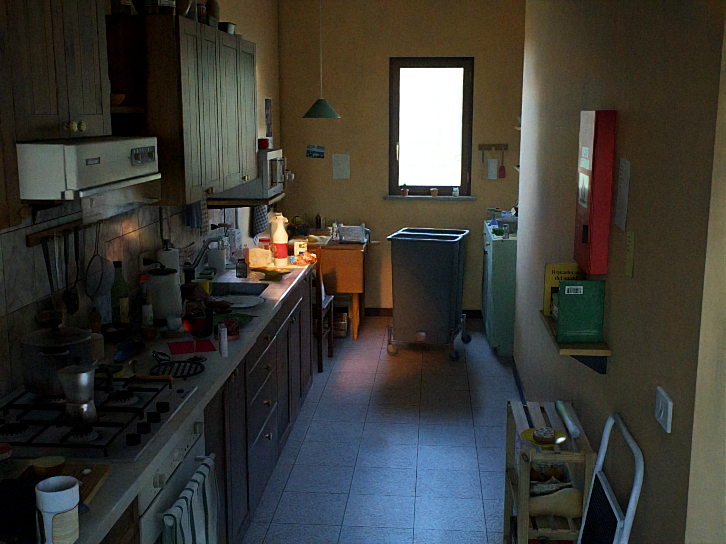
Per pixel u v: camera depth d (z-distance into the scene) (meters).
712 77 1.781
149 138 2.516
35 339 2.495
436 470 4.263
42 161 2.011
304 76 7.124
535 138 4.876
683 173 1.973
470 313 7.361
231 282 4.387
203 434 2.732
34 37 2.092
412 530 3.656
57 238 2.963
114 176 2.244
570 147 3.616
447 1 6.919
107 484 2.018
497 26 6.921
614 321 2.688
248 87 4.417
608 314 2.781
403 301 6.144
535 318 4.731
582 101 3.342
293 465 4.320
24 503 1.859
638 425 2.359
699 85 1.867
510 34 6.924
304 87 7.141
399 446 4.565
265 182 4.741
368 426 4.852
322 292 5.933
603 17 2.954
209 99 3.659
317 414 5.042
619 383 2.603
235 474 3.243
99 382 2.659
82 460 2.154
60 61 2.232
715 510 1.902
